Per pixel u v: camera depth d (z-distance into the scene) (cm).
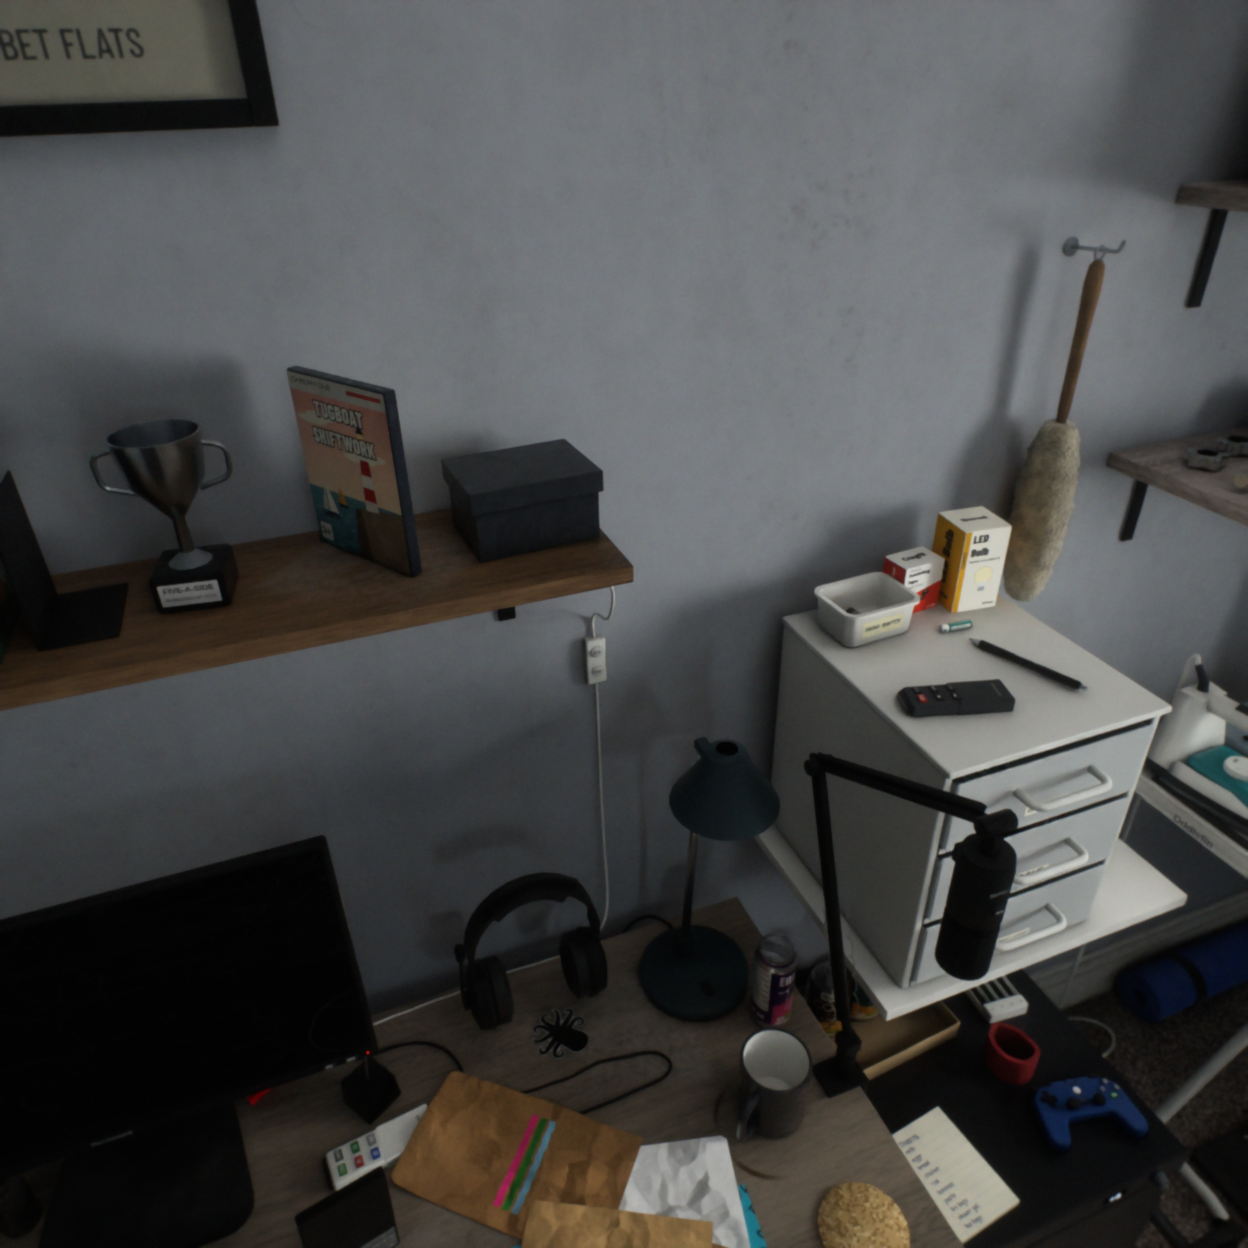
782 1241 97.4
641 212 89.4
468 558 86.5
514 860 124.5
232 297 80.2
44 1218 101.0
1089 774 100.4
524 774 117.9
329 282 82.4
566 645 110.7
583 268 89.9
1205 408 131.2
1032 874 100.3
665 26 82.3
